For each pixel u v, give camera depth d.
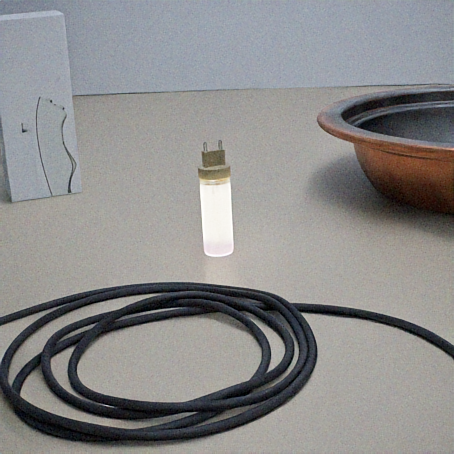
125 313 0.383
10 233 0.532
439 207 0.514
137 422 0.303
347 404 0.307
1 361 0.348
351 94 0.985
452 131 0.663
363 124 0.618
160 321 0.389
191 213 0.553
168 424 0.293
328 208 0.547
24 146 0.594
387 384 0.320
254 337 0.367
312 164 0.664
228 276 0.439
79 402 0.312
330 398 0.312
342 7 1.015
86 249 0.494
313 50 1.038
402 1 1.002
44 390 0.329
